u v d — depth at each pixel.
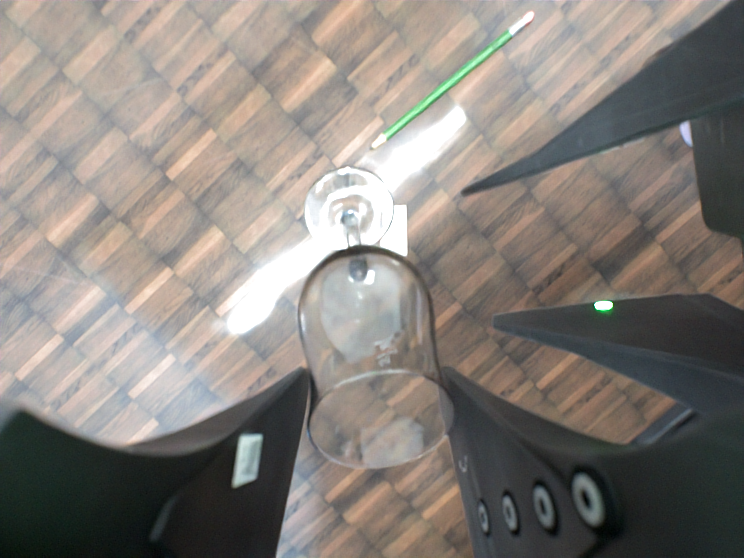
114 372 0.359
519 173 0.129
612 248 0.359
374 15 0.326
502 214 0.352
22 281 0.345
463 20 0.329
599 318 0.142
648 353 0.112
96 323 0.352
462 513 0.389
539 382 0.374
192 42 0.324
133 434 0.367
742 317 0.121
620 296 0.365
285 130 0.336
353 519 0.386
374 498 0.384
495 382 0.372
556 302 0.364
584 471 0.051
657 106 0.091
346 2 0.324
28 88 0.325
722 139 0.120
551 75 0.337
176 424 0.367
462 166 0.345
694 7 0.334
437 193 0.347
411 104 0.337
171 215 0.342
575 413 0.379
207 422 0.083
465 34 0.331
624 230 0.357
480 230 0.353
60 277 0.346
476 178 0.347
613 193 0.352
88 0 0.318
